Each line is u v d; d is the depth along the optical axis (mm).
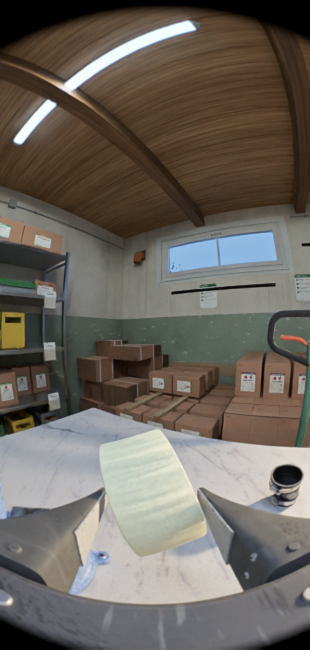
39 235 1373
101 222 2397
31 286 1343
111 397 1910
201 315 2373
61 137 884
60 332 2063
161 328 2653
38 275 1788
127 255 2952
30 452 475
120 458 112
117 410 1498
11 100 331
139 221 2454
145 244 2779
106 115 725
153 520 80
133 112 772
